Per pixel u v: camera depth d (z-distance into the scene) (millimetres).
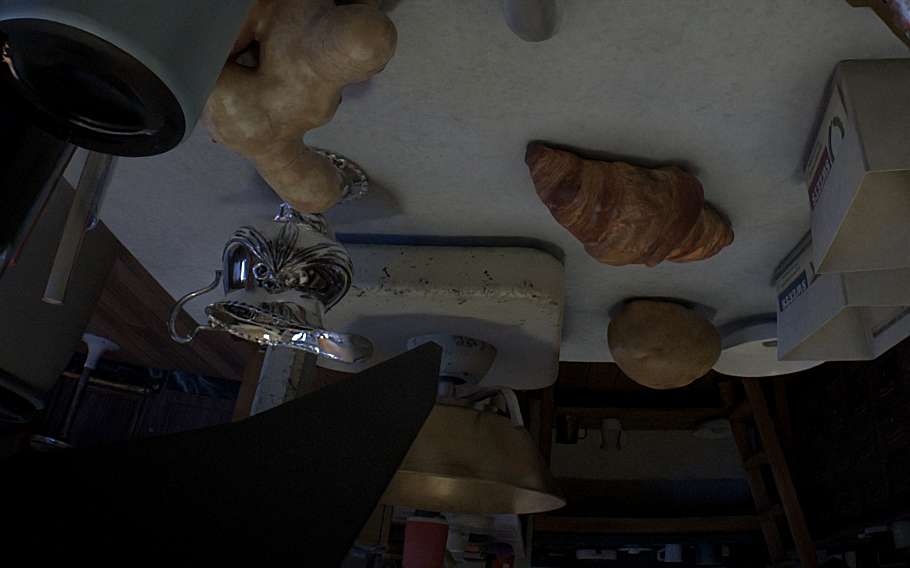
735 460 3232
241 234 383
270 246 373
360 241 511
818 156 369
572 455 3322
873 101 321
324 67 278
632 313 534
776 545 2475
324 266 378
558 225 473
